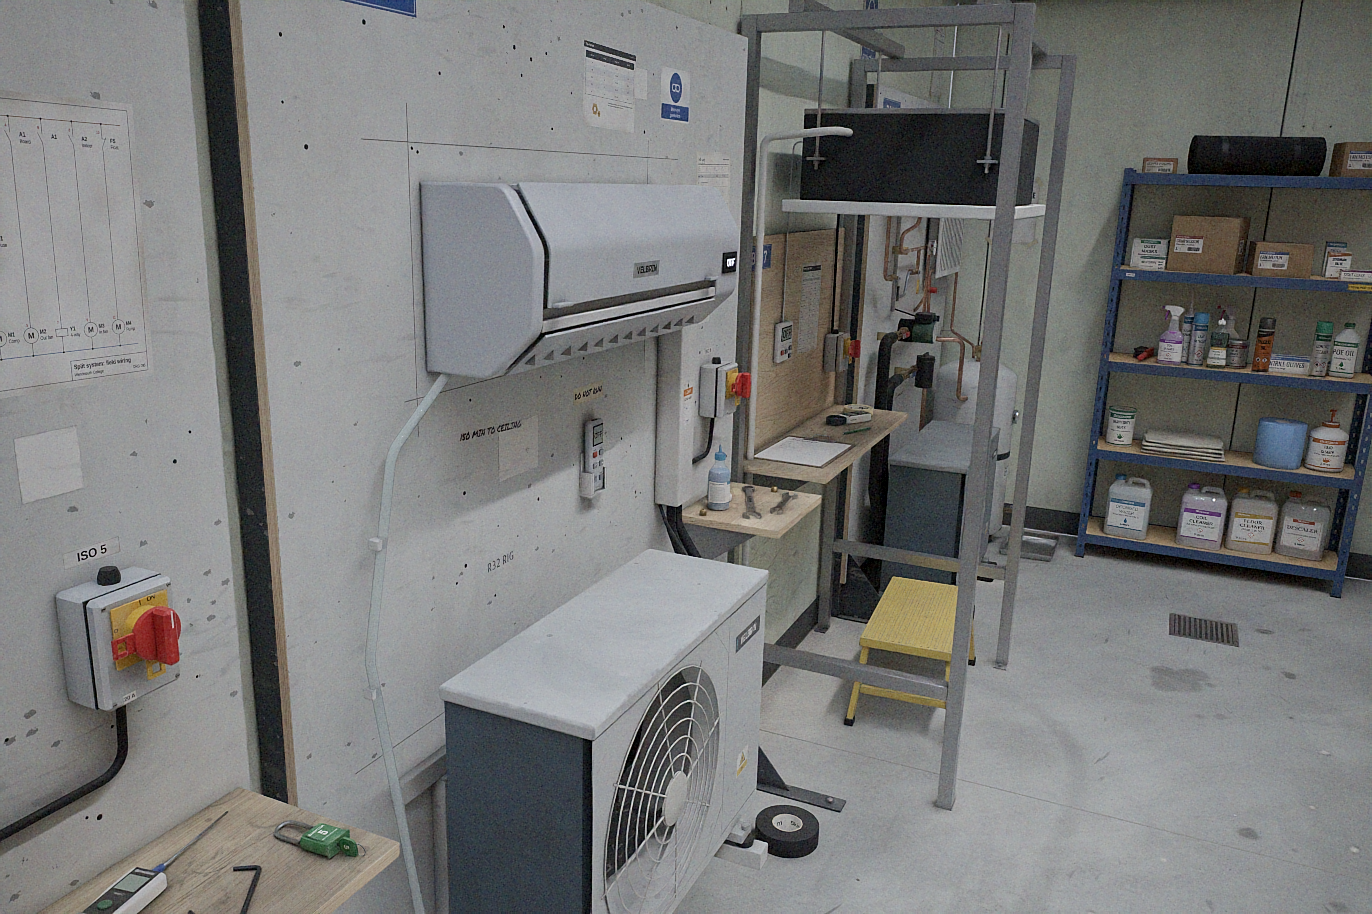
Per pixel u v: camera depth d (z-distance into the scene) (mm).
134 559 1234
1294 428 4643
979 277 5335
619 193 1823
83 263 1128
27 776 1147
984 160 2799
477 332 1612
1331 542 4921
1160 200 4918
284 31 1333
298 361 1427
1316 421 4845
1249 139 4526
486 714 1618
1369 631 4322
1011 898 2640
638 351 2340
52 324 1106
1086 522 5057
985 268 5328
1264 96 4658
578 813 1583
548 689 1635
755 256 3008
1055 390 5299
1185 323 4821
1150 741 3412
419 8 1553
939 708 3591
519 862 1656
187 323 1258
